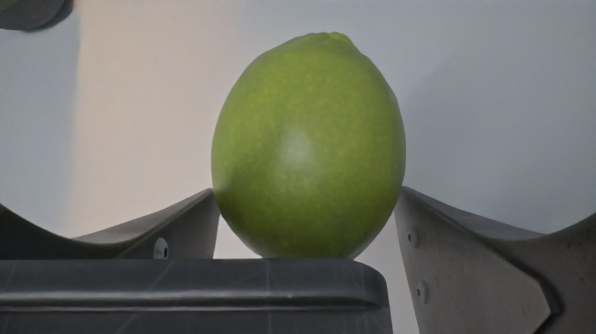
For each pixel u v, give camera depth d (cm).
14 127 39.2
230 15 38.1
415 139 35.2
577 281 6.0
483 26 35.6
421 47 36.0
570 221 33.2
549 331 6.7
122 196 37.3
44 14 37.2
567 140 33.9
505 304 7.8
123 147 37.8
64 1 40.1
